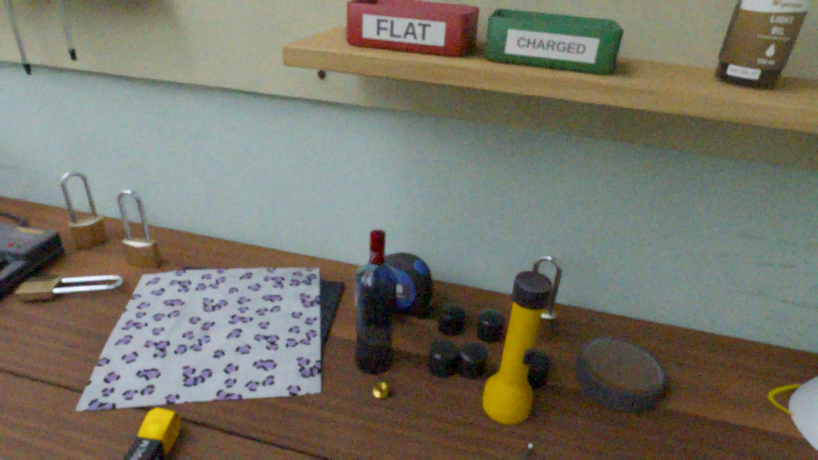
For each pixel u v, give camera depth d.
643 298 0.631
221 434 0.453
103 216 0.773
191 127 0.670
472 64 0.409
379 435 0.463
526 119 0.543
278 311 0.596
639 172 0.560
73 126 0.716
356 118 0.609
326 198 0.672
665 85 0.392
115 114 0.689
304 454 0.441
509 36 0.407
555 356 0.569
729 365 0.574
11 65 0.692
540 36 0.402
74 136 0.724
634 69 0.440
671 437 0.480
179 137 0.682
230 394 0.490
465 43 0.423
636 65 0.458
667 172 0.552
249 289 0.629
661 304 0.629
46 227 0.735
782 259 0.566
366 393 0.505
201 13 0.573
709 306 0.614
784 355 0.594
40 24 0.629
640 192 0.570
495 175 0.602
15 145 0.759
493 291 0.669
